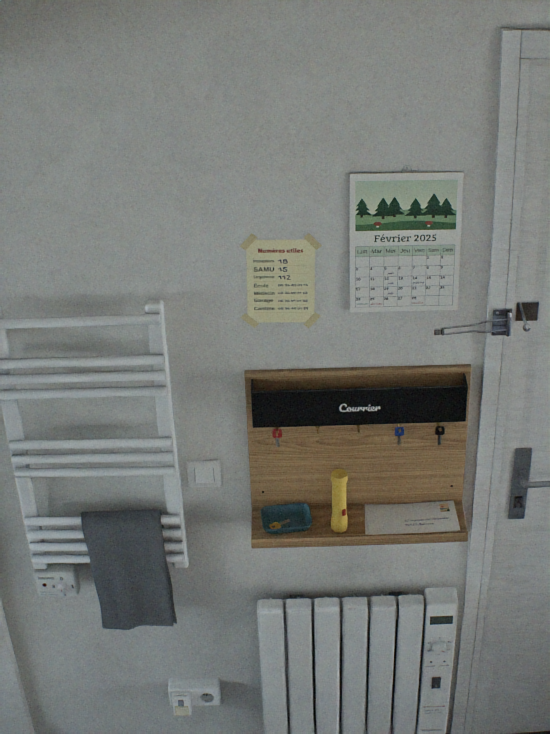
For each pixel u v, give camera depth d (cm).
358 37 252.8
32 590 338.2
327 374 296.8
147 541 314.2
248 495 319.1
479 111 261.7
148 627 345.7
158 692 361.0
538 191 275.4
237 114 262.3
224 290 286.1
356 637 334.0
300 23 251.1
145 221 276.3
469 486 317.8
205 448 310.9
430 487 315.8
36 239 278.6
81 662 354.1
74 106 261.0
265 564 332.3
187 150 266.9
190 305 288.2
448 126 263.7
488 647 355.3
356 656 338.2
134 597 325.3
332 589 337.5
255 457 310.4
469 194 272.6
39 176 270.0
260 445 308.3
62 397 292.0
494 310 287.1
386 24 251.1
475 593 337.2
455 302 286.9
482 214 275.3
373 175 269.4
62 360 286.7
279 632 332.8
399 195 272.0
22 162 268.0
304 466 311.9
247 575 334.5
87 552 330.1
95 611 342.4
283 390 293.4
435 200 272.6
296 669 341.0
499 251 279.1
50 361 286.7
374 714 352.1
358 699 348.3
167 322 290.7
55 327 282.0
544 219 279.3
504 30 250.3
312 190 272.3
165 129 264.2
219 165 268.9
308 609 328.6
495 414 303.9
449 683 345.1
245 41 253.3
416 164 268.7
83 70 256.5
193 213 275.3
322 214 275.5
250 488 317.9
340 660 353.2
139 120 262.9
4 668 350.4
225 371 298.3
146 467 304.6
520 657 358.0
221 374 298.7
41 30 251.3
